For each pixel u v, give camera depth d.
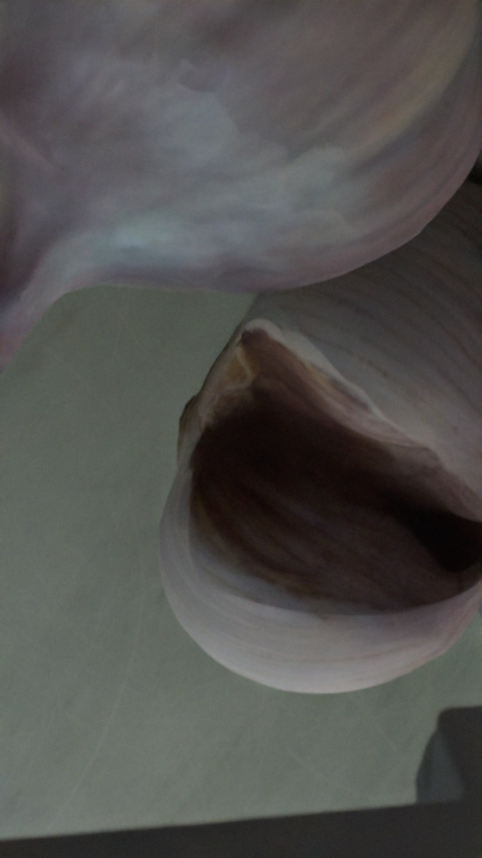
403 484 0.254
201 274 0.195
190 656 0.575
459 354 0.237
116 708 0.560
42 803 0.558
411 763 0.751
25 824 0.558
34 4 0.178
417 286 0.239
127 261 0.197
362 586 0.247
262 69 0.175
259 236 0.188
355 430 0.243
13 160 0.193
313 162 0.181
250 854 0.052
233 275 0.197
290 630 0.245
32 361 0.443
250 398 0.260
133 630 0.542
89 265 0.197
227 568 0.247
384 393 0.235
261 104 0.177
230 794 0.647
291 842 0.052
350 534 0.253
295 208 0.185
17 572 0.485
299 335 0.238
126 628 0.539
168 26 0.175
